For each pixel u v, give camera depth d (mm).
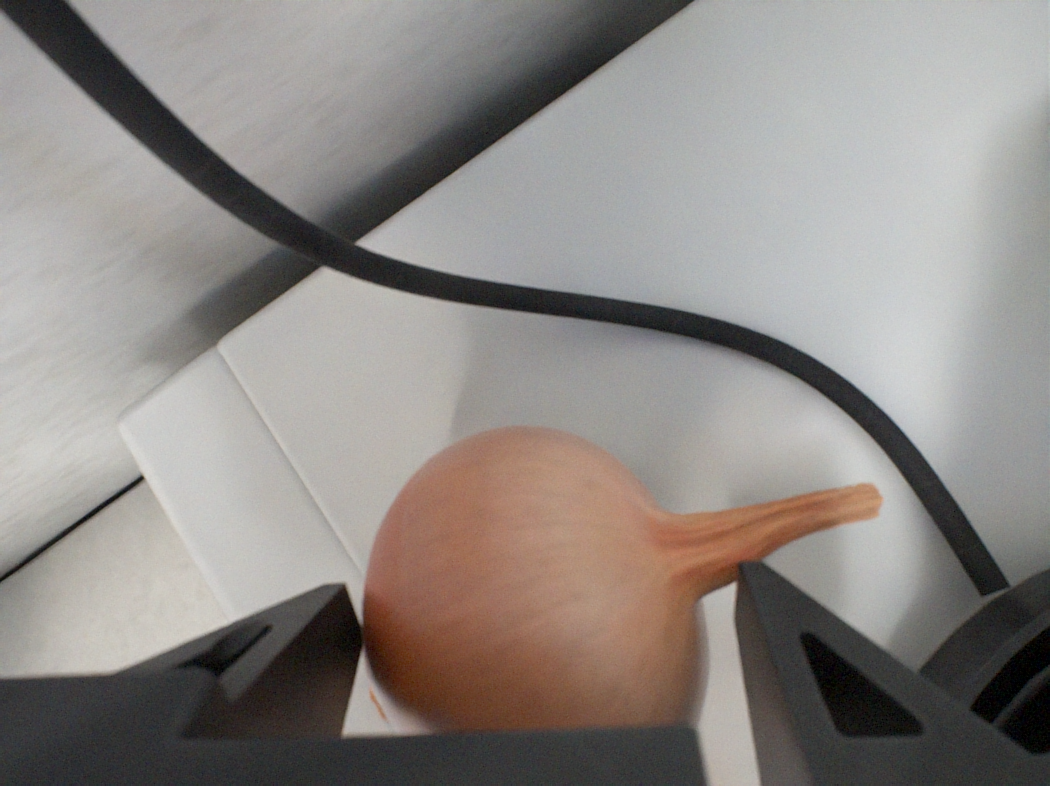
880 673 98
